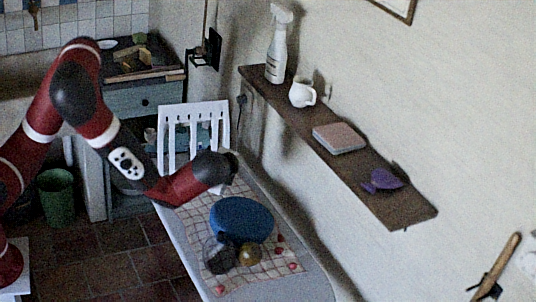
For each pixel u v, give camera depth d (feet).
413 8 3.879
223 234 4.937
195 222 5.654
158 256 9.083
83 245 9.010
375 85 4.524
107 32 9.310
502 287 3.552
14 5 8.135
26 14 8.339
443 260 4.101
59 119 4.348
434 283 4.234
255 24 6.276
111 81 7.978
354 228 5.176
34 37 8.647
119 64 8.545
